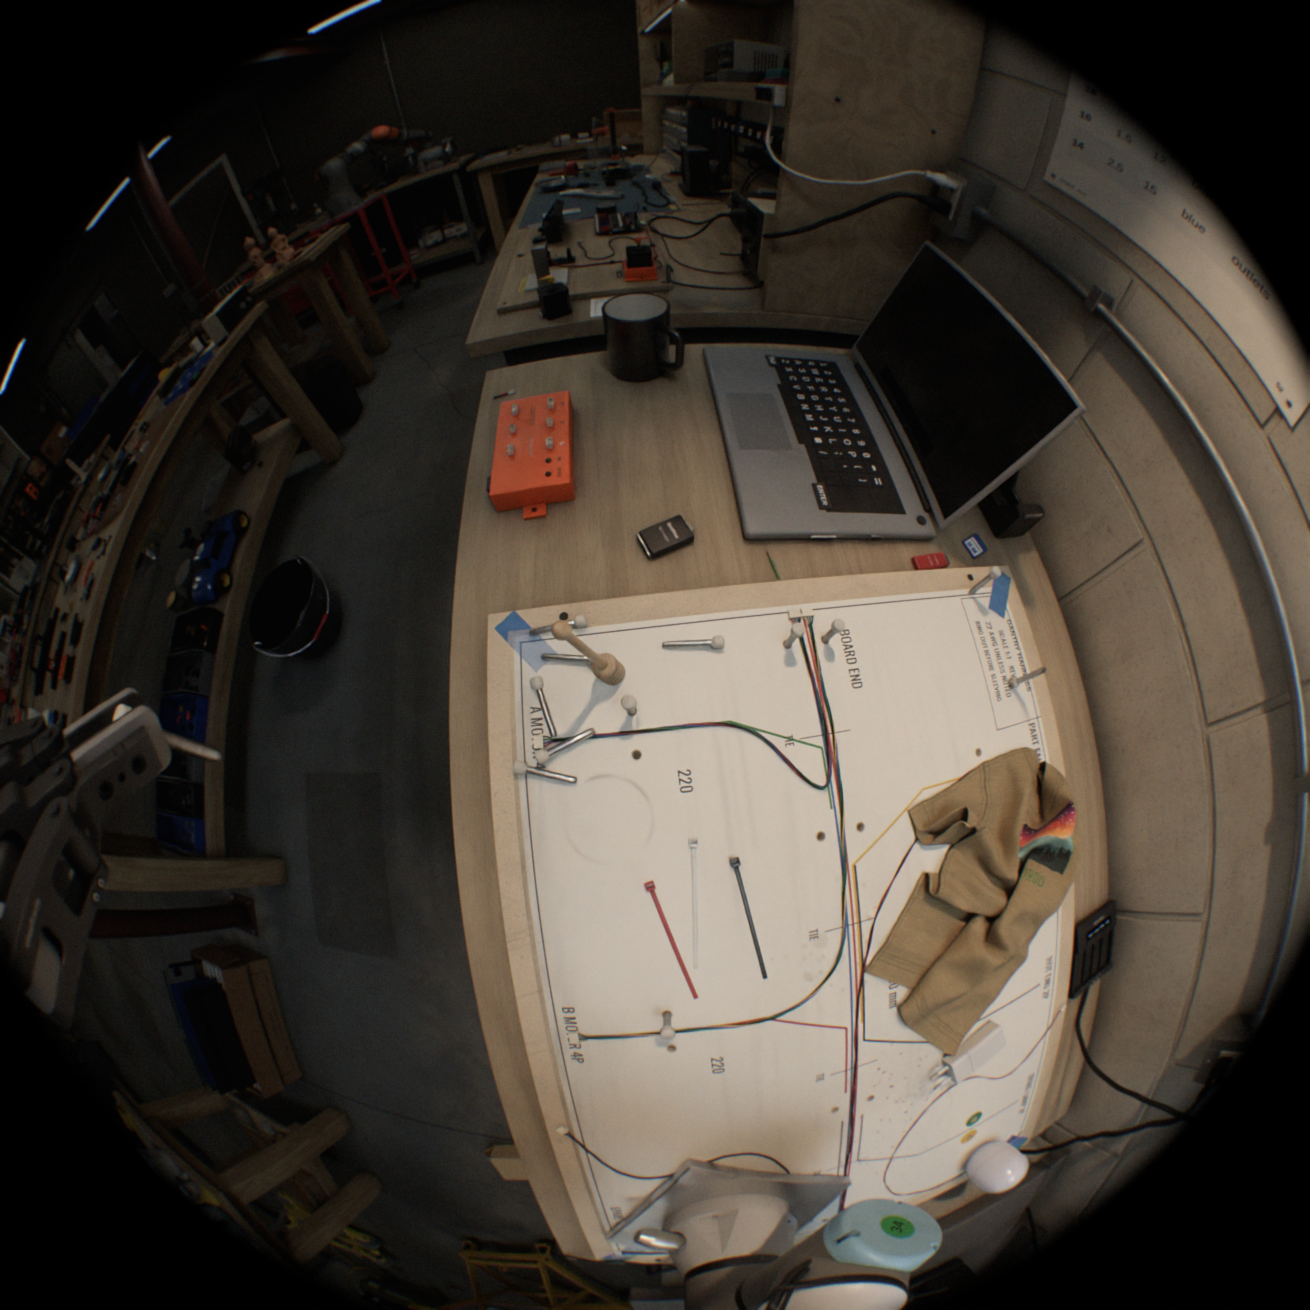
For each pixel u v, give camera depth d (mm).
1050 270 221
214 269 1656
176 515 1696
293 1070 738
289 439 1352
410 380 1811
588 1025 267
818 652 363
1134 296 137
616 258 633
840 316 567
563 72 1100
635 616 378
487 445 476
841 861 306
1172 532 208
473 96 1148
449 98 1100
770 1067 246
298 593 1325
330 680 1292
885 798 320
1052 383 227
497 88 1131
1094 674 348
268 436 1363
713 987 276
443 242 2217
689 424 475
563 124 1581
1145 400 192
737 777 332
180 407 654
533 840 319
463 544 430
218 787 925
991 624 366
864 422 458
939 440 378
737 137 813
